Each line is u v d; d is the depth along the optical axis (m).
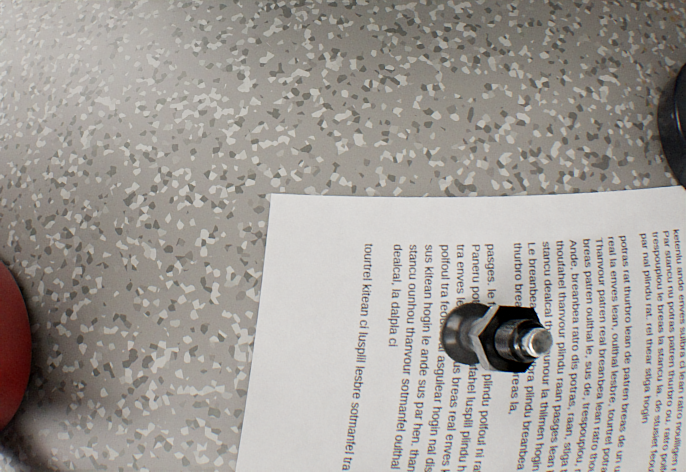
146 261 0.124
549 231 0.094
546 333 0.052
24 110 0.166
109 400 0.106
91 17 0.180
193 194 0.131
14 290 0.122
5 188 0.150
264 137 0.133
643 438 0.056
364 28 0.142
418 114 0.123
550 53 0.117
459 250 0.100
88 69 0.166
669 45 0.103
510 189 0.104
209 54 0.154
